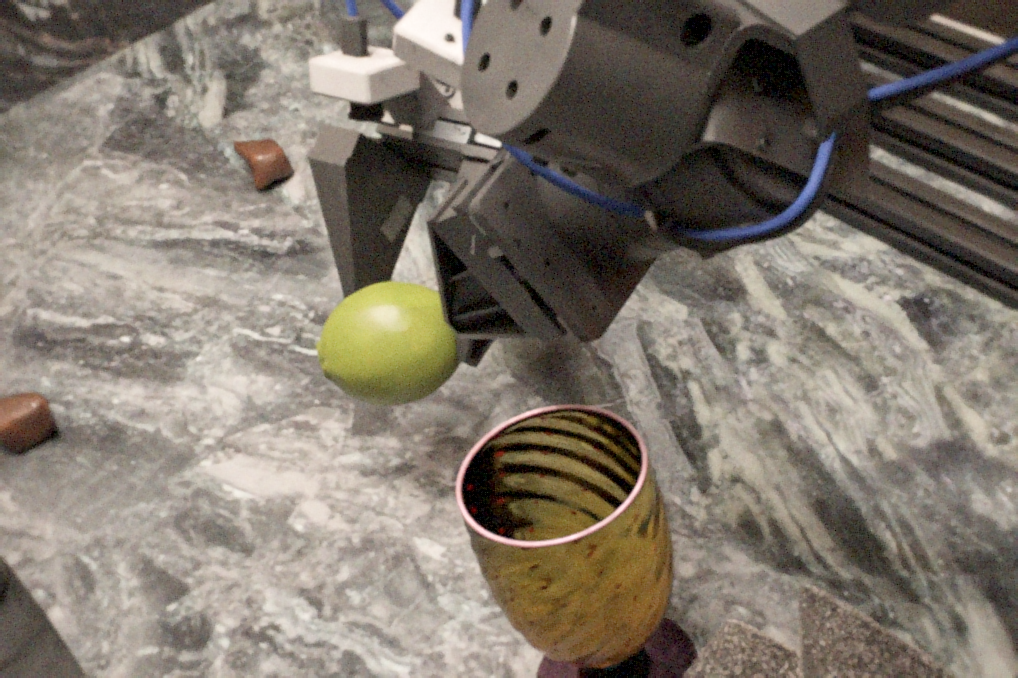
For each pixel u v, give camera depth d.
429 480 0.844
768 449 0.806
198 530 0.857
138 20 1.314
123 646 0.805
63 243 1.108
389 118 0.773
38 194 1.167
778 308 0.885
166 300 1.027
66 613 0.832
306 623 0.788
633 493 0.611
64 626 0.826
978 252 0.836
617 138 0.504
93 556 0.861
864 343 0.848
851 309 0.870
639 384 0.865
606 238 0.590
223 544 0.844
